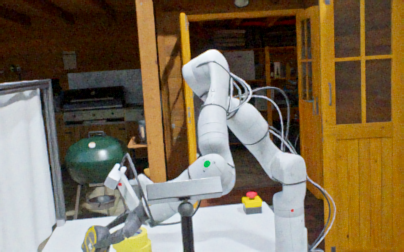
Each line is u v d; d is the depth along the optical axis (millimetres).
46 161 1811
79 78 7382
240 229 1650
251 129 1232
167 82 5040
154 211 967
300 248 1362
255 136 1245
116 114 6861
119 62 7398
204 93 1167
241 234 1601
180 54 5020
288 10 5025
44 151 1796
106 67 7394
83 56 7343
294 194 1330
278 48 7305
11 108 1414
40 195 1666
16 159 1424
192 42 7437
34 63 7304
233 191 5174
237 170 6170
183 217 720
